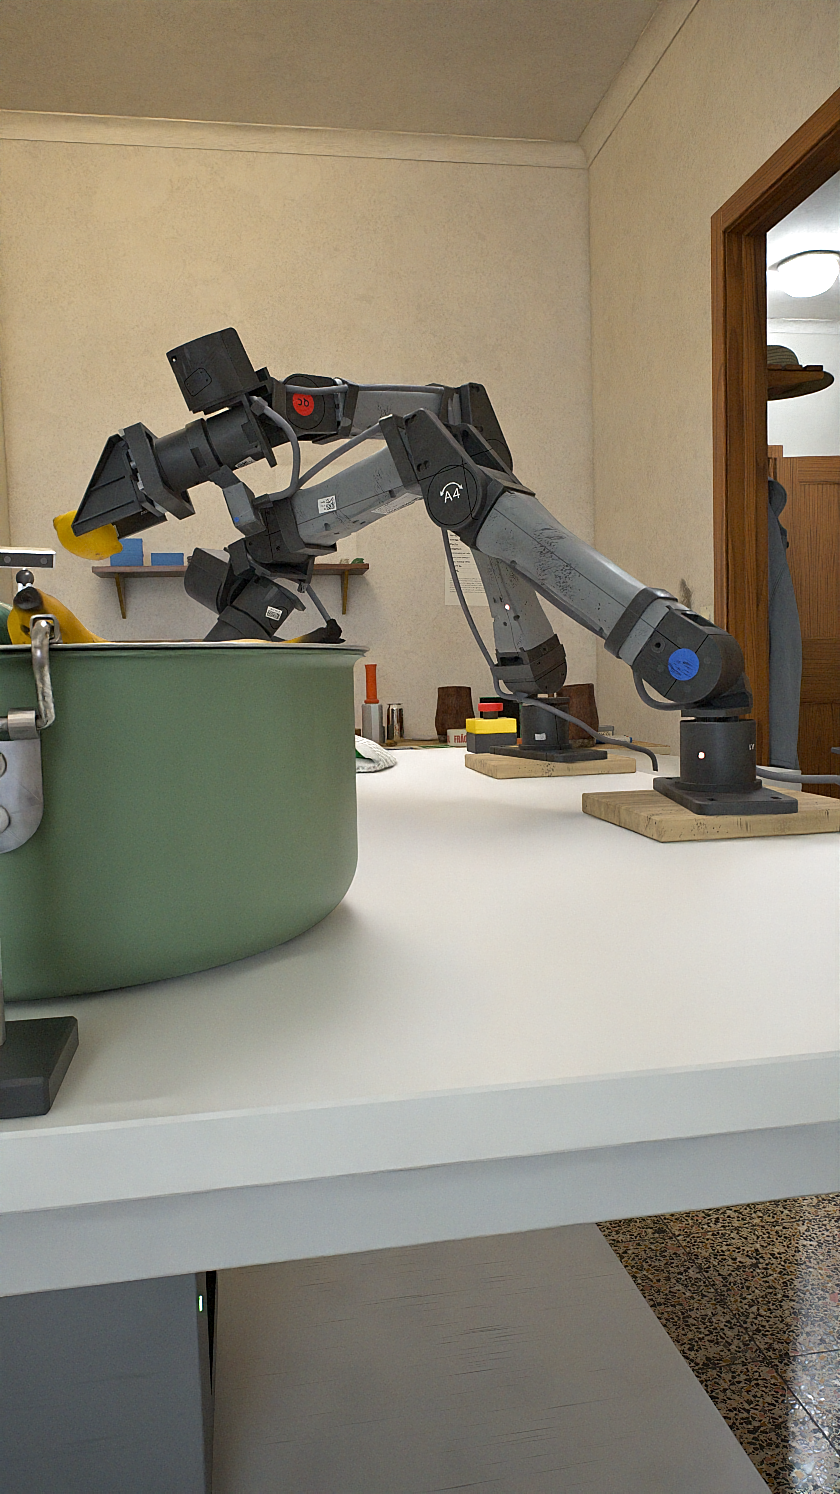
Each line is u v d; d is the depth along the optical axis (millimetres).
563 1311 1219
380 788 1188
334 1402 1077
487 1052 354
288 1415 1060
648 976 435
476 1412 1057
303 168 3399
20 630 435
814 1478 1248
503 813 949
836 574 5400
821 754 5463
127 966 417
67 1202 304
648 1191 347
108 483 1029
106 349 3336
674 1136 336
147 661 407
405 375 3495
